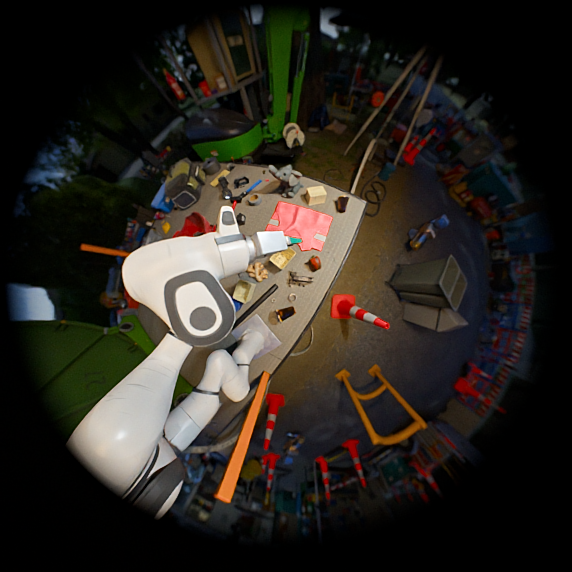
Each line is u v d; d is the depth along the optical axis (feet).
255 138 3.273
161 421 0.169
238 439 0.682
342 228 2.120
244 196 2.425
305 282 2.149
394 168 3.993
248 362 1.376
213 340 0.369
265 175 2.434
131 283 0.216
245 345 1.644
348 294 5.010
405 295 3.899
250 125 2.636
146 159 2.278
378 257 4.900
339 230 2.126
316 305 2.097
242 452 0.544
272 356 2.128
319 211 2.199
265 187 2.399
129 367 1.524
